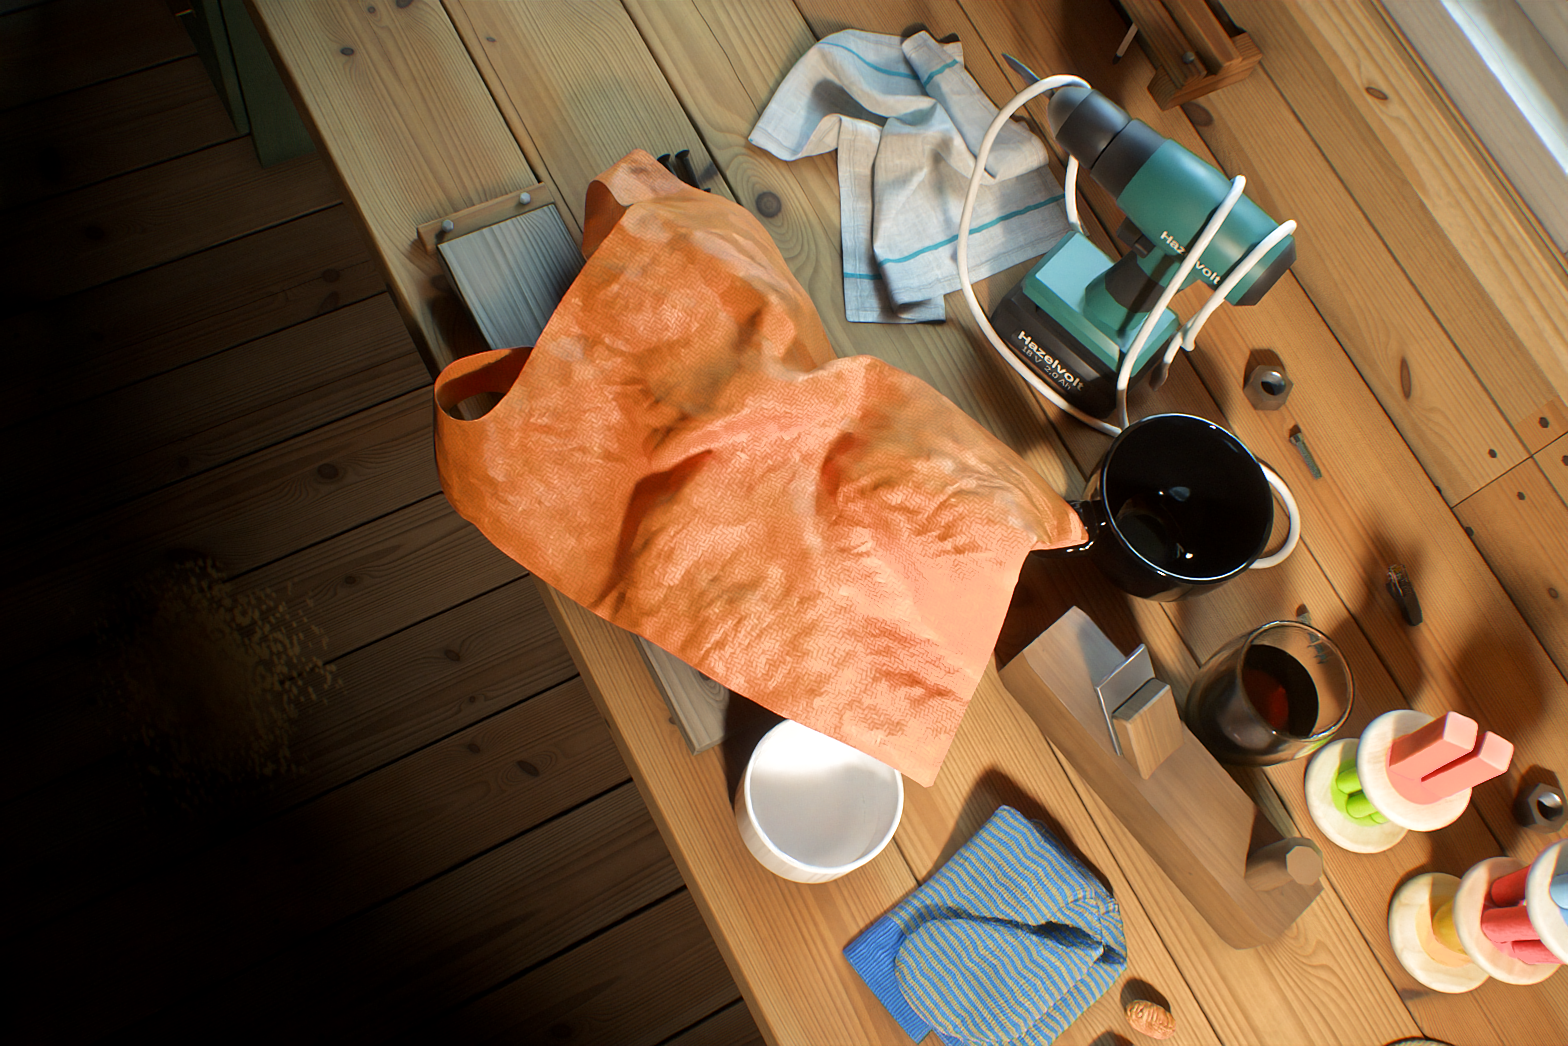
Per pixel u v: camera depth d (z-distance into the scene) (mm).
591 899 1836
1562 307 1012
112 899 1743
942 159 1222
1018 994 961
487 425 1004
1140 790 1007
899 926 997
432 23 1185
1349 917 1065
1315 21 1102
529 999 1785
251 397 1979
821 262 1172
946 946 979
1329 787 1084
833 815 1018
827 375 1000
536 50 1193
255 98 1959
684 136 1190
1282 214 1239
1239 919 999
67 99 2078
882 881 1016
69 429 1922
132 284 2003
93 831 1765
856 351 1151
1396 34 1062
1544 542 1133
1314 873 929
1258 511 1072
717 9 1237
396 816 1830
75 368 1950
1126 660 990
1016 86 1264
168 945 1737
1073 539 1017
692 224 1040
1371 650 1140
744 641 972
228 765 1816
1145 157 979
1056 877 989
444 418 1013
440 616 1923
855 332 1156
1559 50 1019
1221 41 1162
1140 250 1009
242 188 2078
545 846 1848
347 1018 1743
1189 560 1123
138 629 1850
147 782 1793
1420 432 1200
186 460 1934
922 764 961
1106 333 1104
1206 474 1115
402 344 2041
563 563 1032
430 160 1143
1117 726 993
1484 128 1032
